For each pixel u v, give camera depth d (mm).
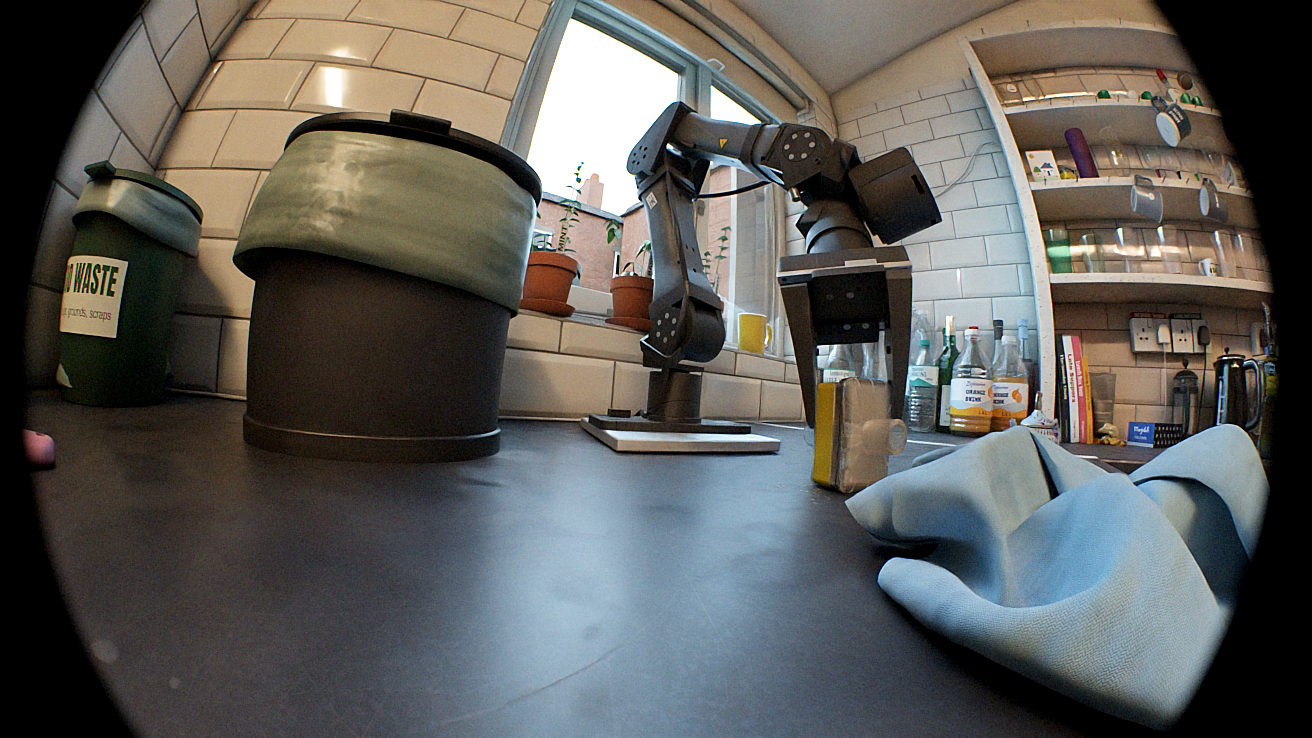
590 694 55
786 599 94
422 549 102
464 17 394
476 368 243
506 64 457
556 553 119
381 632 56
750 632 79
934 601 63
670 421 414
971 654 51
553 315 545
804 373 249
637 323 630
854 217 275
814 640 73
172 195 108
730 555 128
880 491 116
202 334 232
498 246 240
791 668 63
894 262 218
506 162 235
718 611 89
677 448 351
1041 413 203
